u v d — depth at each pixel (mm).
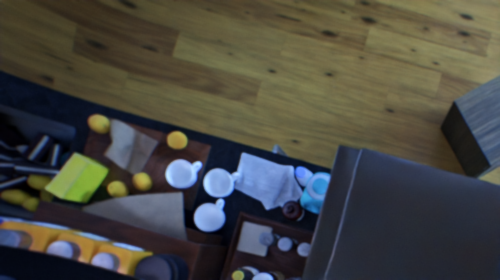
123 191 1338
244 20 2319
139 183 1324
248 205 1386
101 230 1168
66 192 1287
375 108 2290
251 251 1345
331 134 2282
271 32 2314
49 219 1169
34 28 2311
